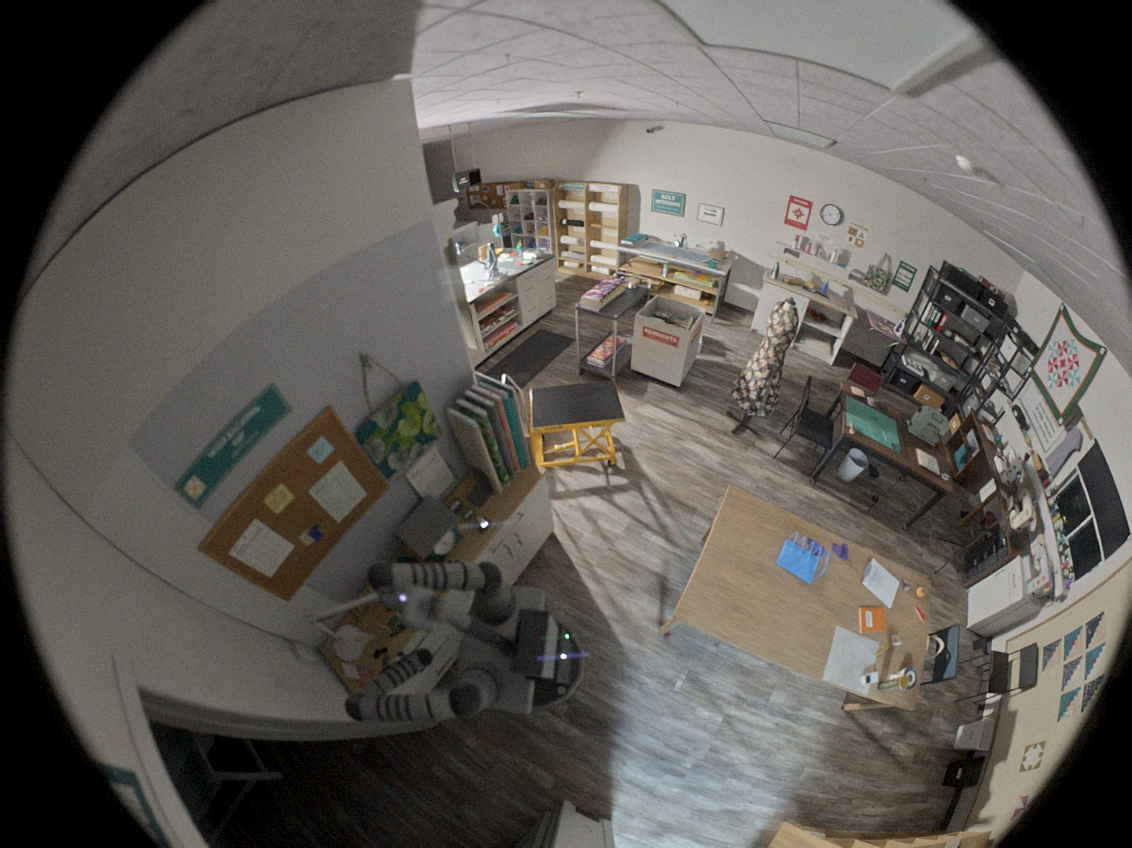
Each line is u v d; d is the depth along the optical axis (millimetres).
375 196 810
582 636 2105
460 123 2399
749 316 4806
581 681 1902
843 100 528
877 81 260
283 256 654
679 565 2408
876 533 2372
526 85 1122
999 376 1917
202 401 582
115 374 281
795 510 2627
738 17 249
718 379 3774
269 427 826
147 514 440
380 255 951
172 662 317
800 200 3134
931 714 1148
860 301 3517
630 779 1440
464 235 5262
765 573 1589
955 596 1752
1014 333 1593
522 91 1269
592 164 4312
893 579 1418
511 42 499
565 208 5152
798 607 1440
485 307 3720
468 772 1460
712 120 2366
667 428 3297
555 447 3042
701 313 3404
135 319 300
